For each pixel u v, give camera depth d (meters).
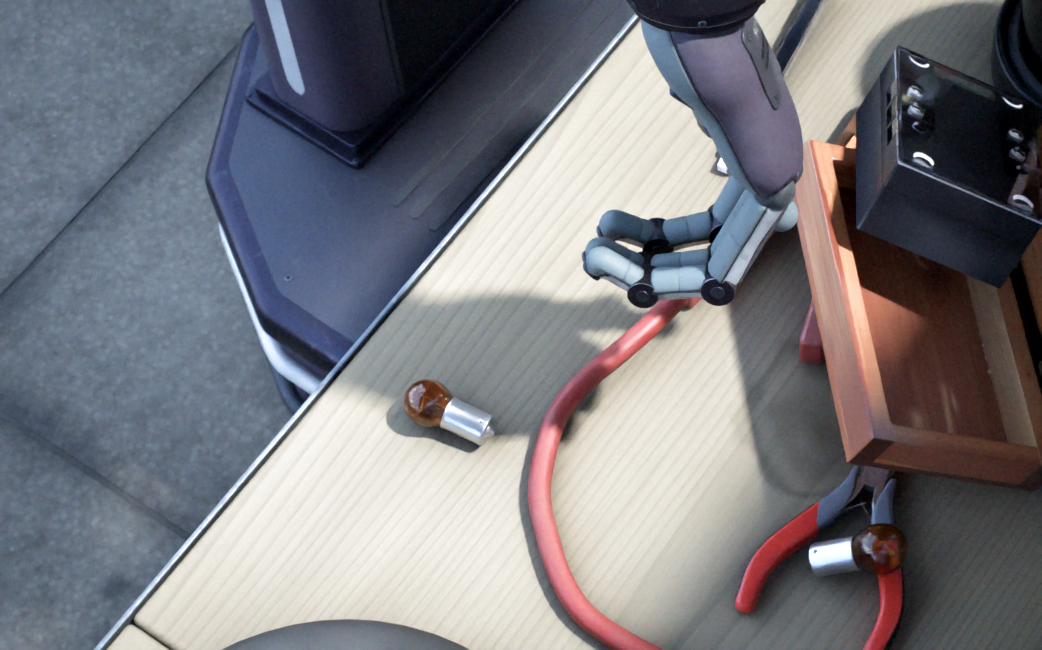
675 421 1.123
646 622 1.067
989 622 1.051
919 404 1.077
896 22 1.240
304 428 1.141
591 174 1.206
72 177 2.385
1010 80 1.176
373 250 1.986
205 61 2.450
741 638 1.058
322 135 2.047
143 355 2.259
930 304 1.117
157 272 2.310
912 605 1.059
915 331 1.103
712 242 1.048
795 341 1.140
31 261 2.333
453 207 2.000
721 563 1.080
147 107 2.424
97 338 2.275
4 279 2.324
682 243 1.049
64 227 2.353
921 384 1.085
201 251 2.319
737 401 1.125
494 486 1.113
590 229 1.188
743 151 0.959
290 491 1.123
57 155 2.402
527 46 2.089
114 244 2.334
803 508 1.091
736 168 0.965
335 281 1.973
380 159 2.037
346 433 1.137
